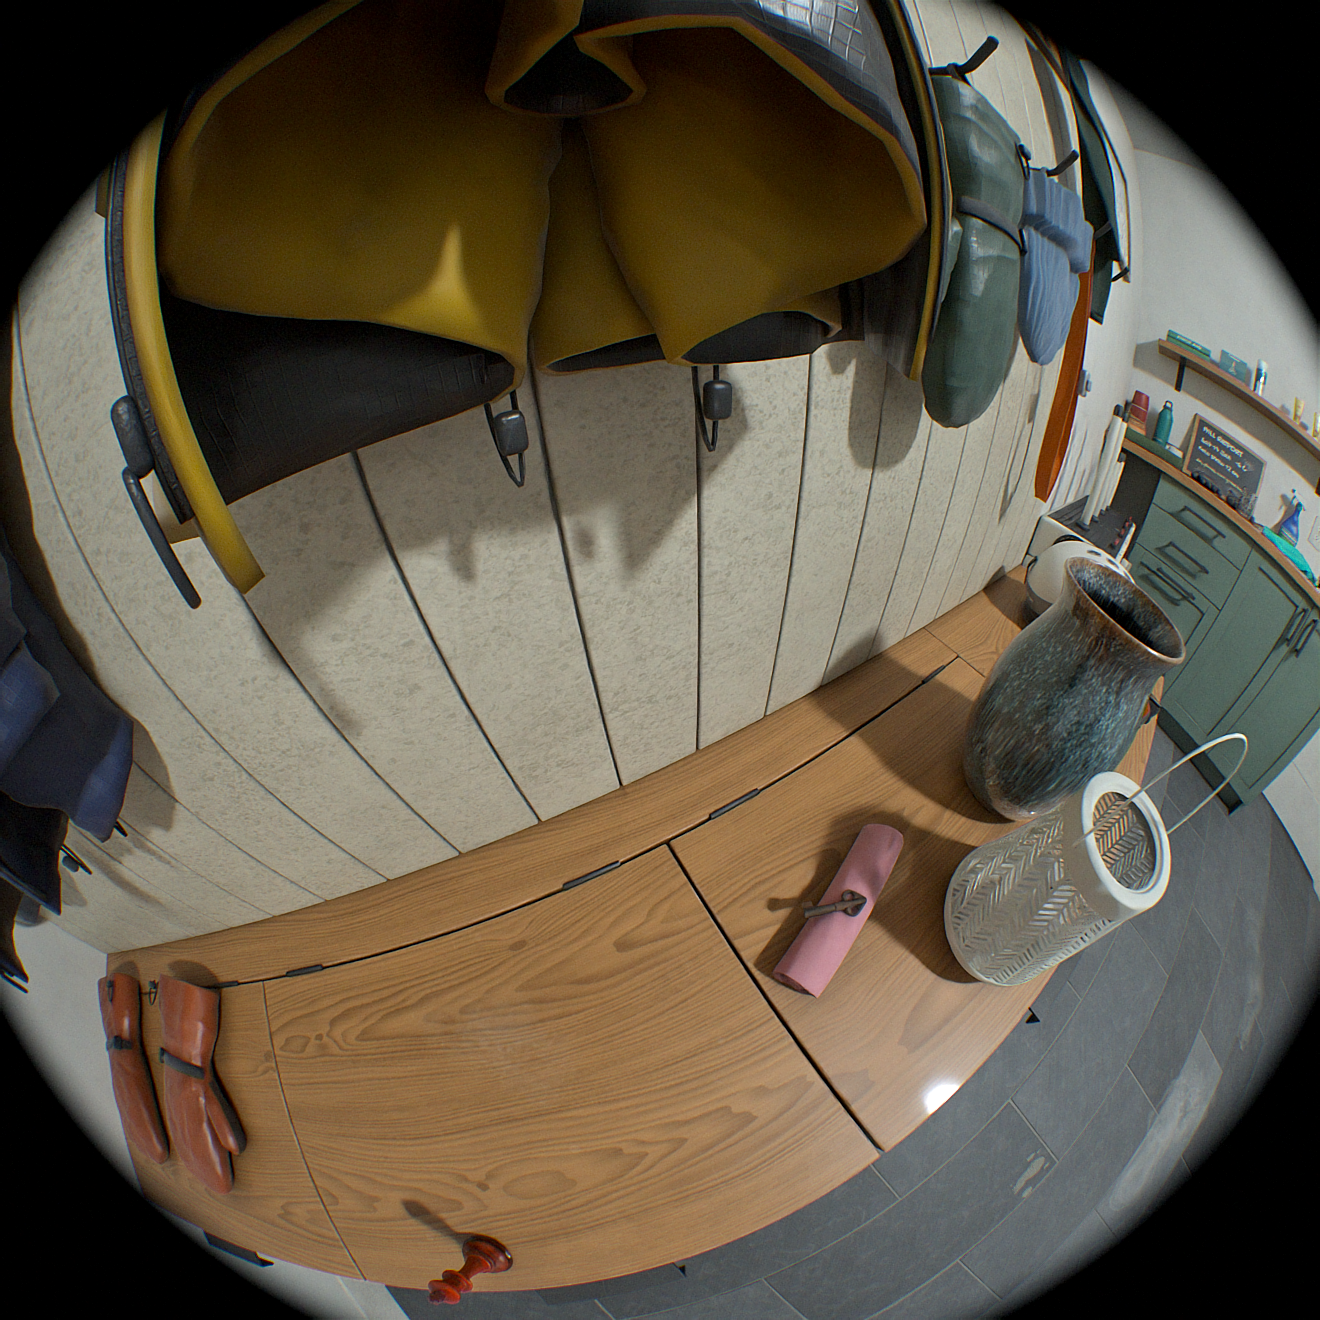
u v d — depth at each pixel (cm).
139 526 9.1
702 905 34.2
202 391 5.3
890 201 6.7
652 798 42.8
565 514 22.7
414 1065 21.5
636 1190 14.4
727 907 33.8
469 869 37.1
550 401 18.2
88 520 6.3
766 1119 18.9
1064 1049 32.8
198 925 23.4
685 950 31.1
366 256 5.2
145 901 17.2
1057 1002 42.2
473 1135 17.3
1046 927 16.5
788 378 23.0
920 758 43.0
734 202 7.9
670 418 21.8
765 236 8.9
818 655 46.7
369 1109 16.7
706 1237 10.2
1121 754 21.3
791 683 47.5
